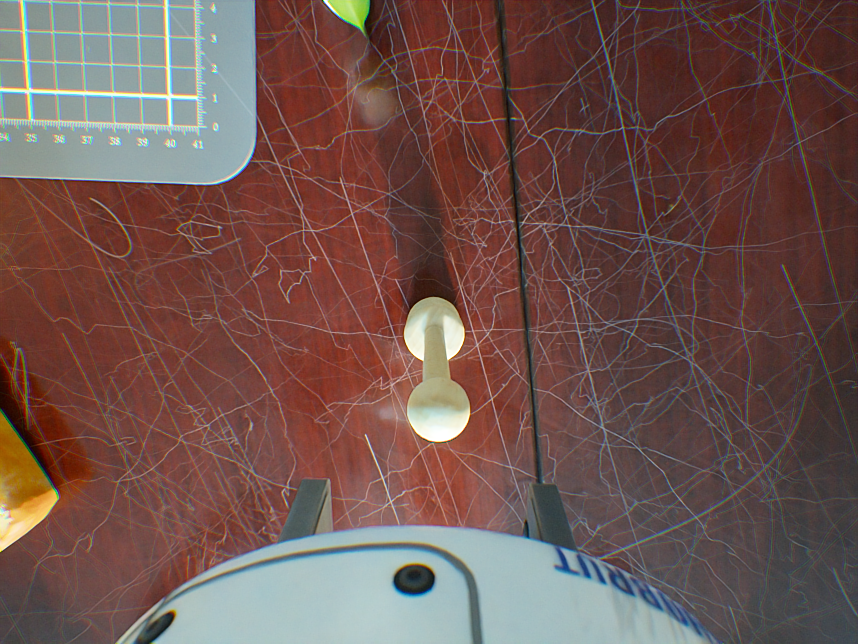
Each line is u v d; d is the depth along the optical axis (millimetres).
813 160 201
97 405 213
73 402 213
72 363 211
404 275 206
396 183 201
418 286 207
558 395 214
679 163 201
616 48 195
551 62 195
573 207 203
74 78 192
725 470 219
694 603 228
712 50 195
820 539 224
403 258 205
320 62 195
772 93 197
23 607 226
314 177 201
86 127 194
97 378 211
